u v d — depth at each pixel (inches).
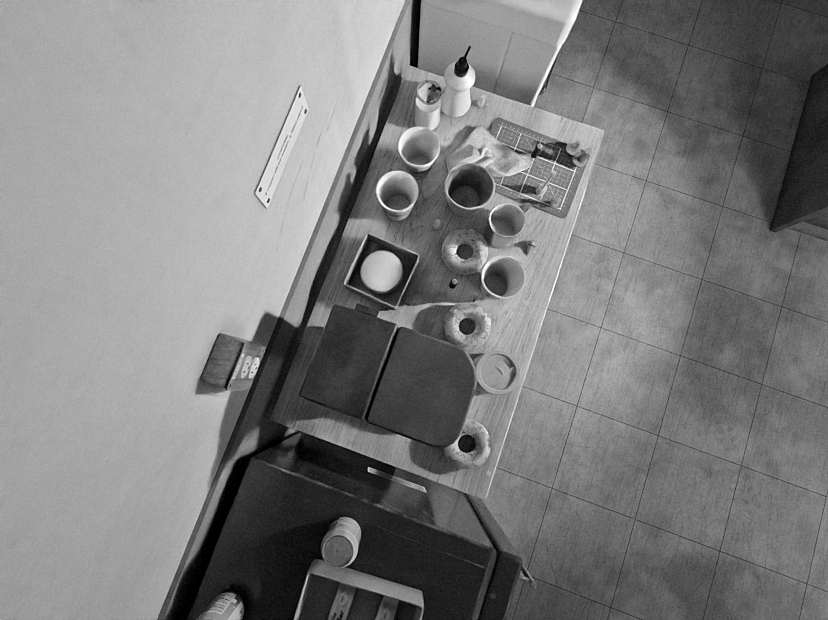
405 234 47.33
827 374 75.31
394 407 33.42
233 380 28.47
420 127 44.25
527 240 47.29
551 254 47.10
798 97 81.73
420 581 39.60
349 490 41.59
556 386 74.90
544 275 46.81
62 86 12.90
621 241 78.17
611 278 77.29
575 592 70.78
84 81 13.51
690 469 73.24
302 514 40.30
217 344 28.33
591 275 77.35
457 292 46.55
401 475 56.47
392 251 46.97
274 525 40.17
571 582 70.97
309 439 57.91
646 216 78.76
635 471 73.18
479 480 44.13
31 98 12.18
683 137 80.68
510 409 45.02
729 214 78.85
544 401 74.58
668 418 74.27
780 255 77.93
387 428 33.27
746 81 82.11
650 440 73.82
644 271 77.47
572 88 81.85
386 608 38.48
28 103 12.15
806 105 80.69
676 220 78.69
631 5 84.03
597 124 80.96
